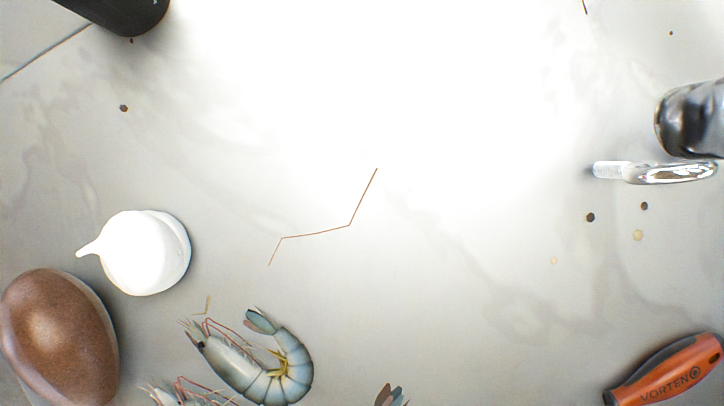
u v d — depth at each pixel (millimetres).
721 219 290
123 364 295
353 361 294
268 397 283
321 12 285
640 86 286
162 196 290
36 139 288
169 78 287
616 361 294
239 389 283
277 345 294
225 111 288
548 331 293
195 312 293
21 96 287
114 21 251
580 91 287
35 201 290
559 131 288
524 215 290
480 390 295
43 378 238
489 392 295
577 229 290
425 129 288
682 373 269
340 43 286
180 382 295
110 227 251
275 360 294
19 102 287
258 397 282
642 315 293
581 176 289
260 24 285
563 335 294
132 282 254
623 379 295
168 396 278
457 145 288
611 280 292
